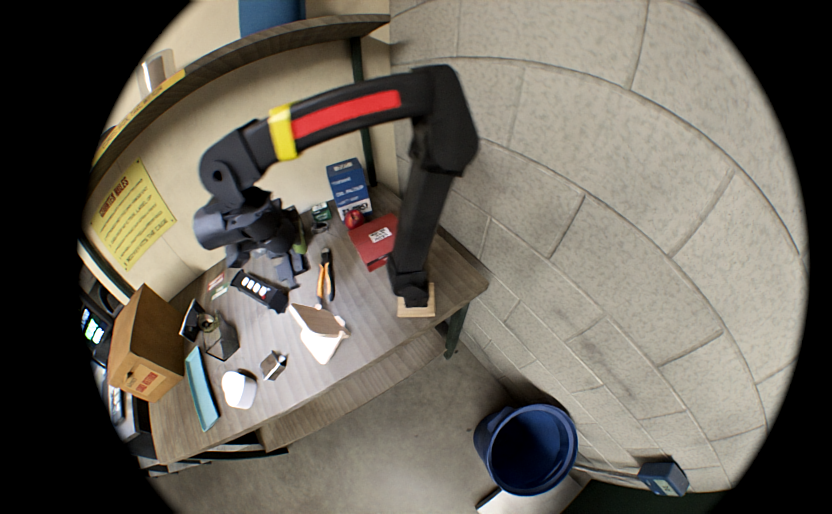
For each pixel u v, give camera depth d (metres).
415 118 0.223
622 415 0.394
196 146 0.266
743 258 0.085
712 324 0.151
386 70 0.530
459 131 0.183
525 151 0.373
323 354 0.378
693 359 0.190
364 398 0.871
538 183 0.390
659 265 0.236
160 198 0.226
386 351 0.416
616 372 0.391
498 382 1.145
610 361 0.401
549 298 0.517
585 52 0.159
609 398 0.432
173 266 0.363
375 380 0.938
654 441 0.280
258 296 0.412
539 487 0.439
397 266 0.344
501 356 0.935
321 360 0.375
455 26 0.275
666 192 0.184
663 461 0.228
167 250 0.319
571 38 0.156
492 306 0.791
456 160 0.209
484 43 0.269
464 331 1.189
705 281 0.160
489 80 0.327
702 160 0.110
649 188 0.207
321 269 0.521
